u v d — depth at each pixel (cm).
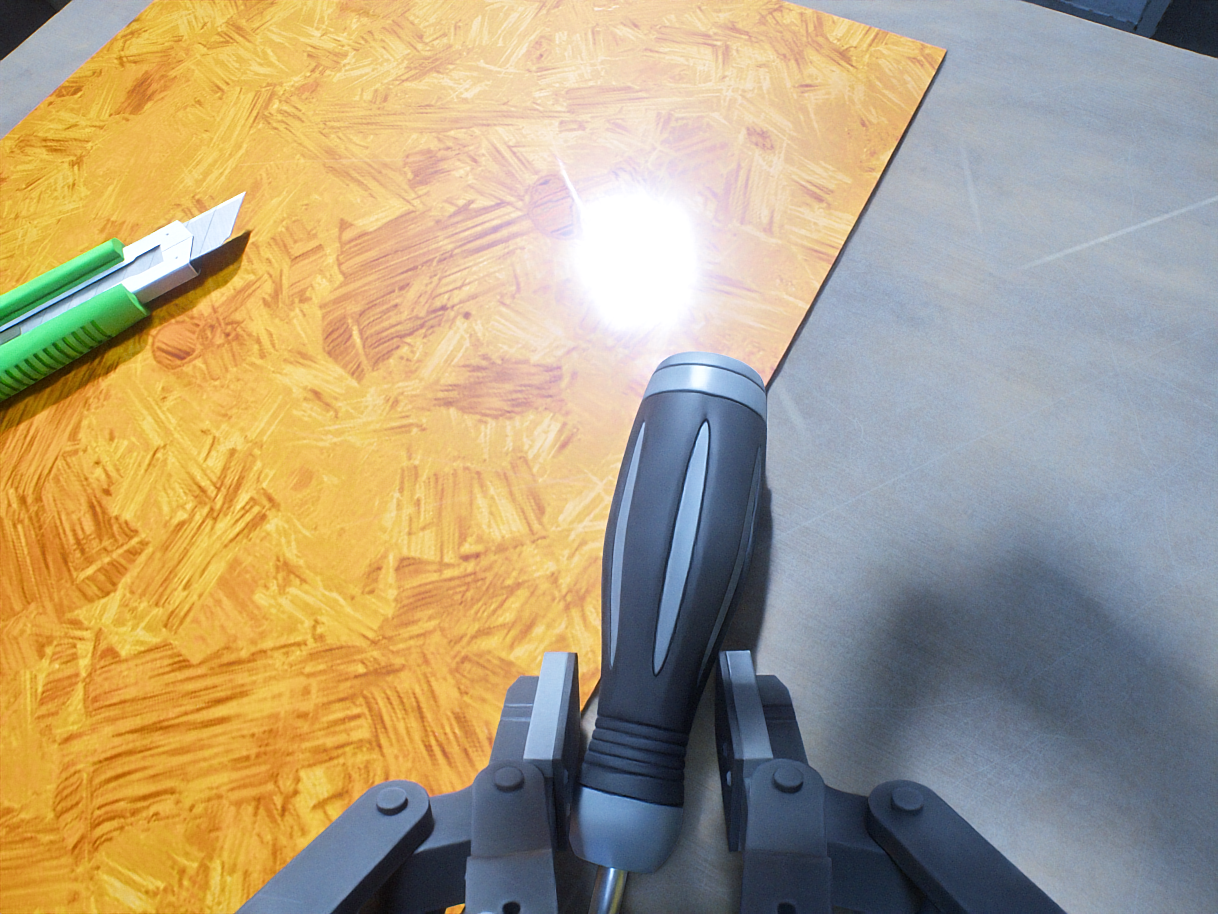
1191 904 15.0
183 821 17.5
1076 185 23.1
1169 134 23.7
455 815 12.7
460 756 17.7
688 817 16.9
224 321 23.8
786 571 19.0
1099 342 20.7
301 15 30.3
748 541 17.2
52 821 17.7
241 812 17.5
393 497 20.6
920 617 18.2
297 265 24.4
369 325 23.1
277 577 20.0
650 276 22.8
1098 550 18.4
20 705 19.1
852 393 20.8
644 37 27.4
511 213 24.3
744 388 17.7
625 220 23.7
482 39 28.2
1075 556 18.4
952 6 27.1
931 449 19.9
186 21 31.2
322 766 17.8
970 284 21.9
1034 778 16.4
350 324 23.1
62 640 19.8
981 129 24.4
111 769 18.2
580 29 27.9
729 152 24.6
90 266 23.4
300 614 19.5
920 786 12.3
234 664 19.1
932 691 17.4
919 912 12.1
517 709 15.4
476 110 26.5
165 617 19.8
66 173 27.8
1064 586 18.1
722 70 26.2
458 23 28.8
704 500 16.5
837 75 25.7
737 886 16.1
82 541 21.0
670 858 16.5
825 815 11.8
